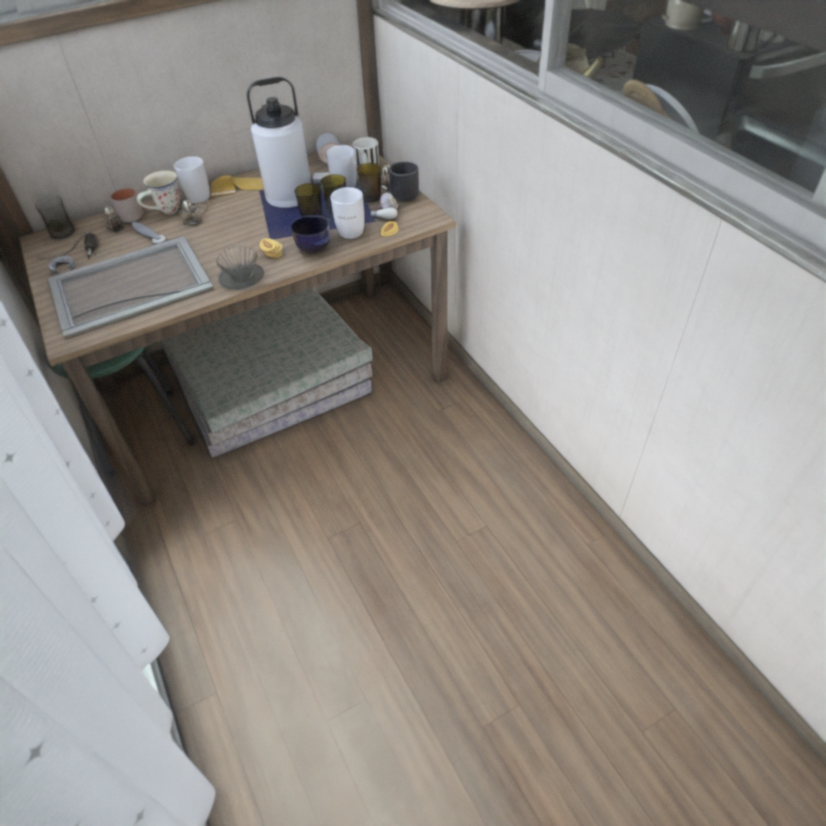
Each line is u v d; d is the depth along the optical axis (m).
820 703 1.506
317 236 1.850
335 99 2.276
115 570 1.318
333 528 2.069
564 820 1.506
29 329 2.014
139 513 2.127
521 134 1.694
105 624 1.146
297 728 1.664
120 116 1.974
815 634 1.439
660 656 1.761
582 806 1.525
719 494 1.551
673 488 1.700
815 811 1.496
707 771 1.565
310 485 2.185
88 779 0.682
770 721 1.637
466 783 1.567
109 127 1.978
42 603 0.746
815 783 1.536
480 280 2.199
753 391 1.339
